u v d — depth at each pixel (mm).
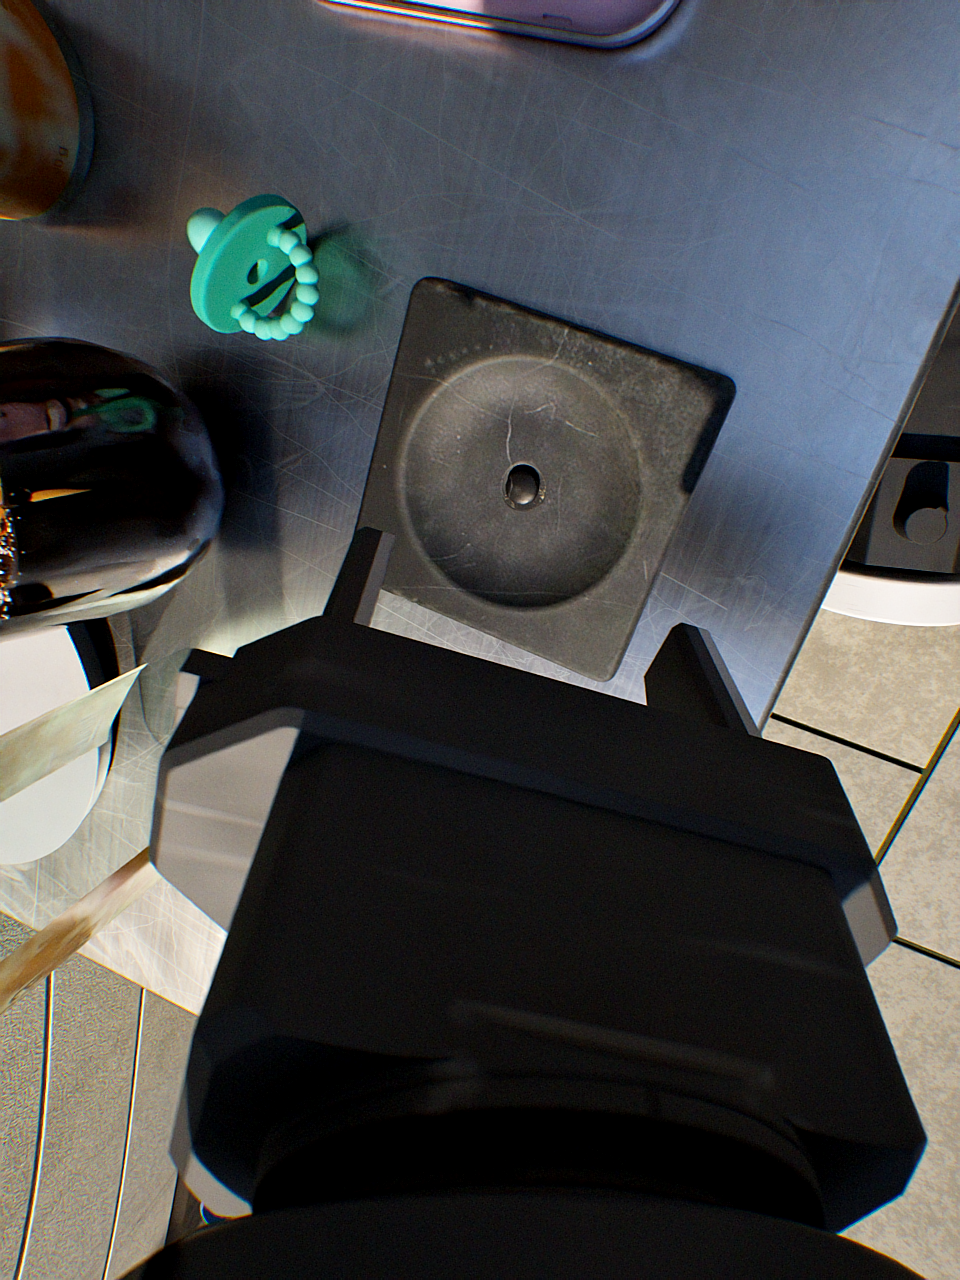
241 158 261
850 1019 98
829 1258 58
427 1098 74
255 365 282
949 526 760
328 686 111
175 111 263
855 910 125
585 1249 54
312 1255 56
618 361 225
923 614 806
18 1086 806
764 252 224
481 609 262
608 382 227
